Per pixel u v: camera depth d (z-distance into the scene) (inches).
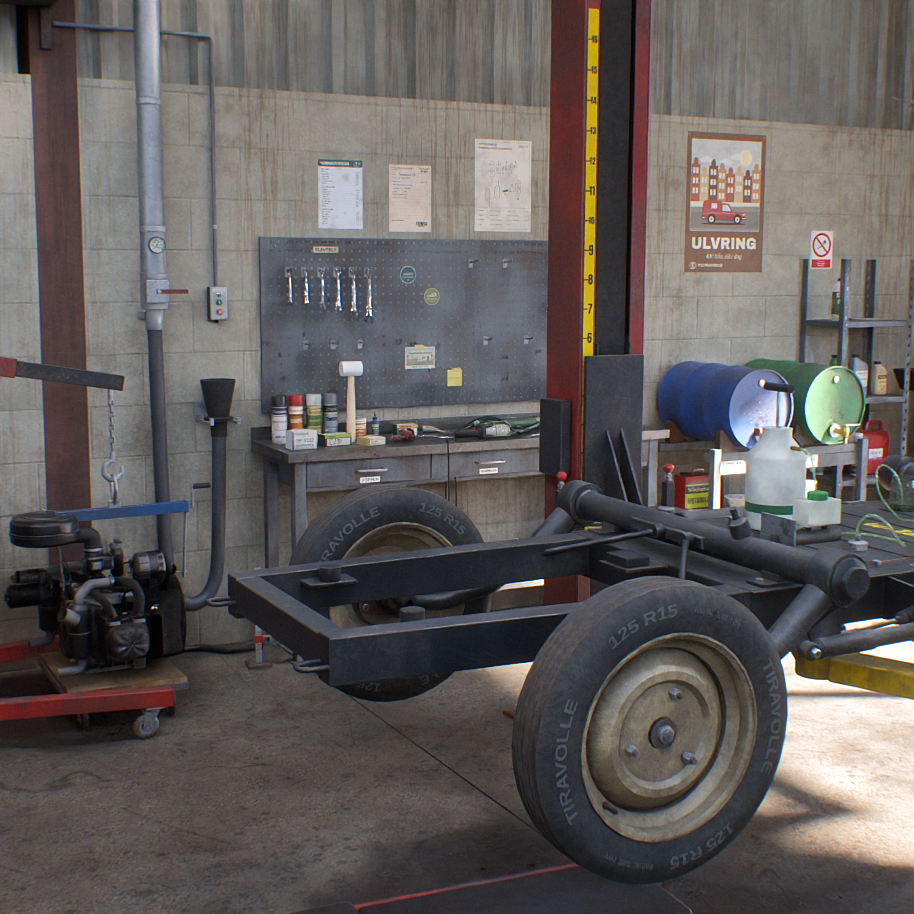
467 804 169.30
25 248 215.88
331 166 237.37
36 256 216.79
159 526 225.21
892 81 294.39
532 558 139.91
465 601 146.73
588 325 186.97
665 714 103.97
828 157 287.44
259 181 231.89
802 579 118.73
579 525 153.19
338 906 129.74
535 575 140.34
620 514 143.06
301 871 150.54
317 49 234.90
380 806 168.55
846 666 122.90
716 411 256.78
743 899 144.41
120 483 227.43
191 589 235.34
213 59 225.02
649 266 270.24
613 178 186.56
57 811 166.57
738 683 106.23
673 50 266.55
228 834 160.14
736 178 277.18
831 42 284.03
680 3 265.94
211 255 229.68
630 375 189.94
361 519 142.10
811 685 217.54
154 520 230.86
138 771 179.70
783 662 229.97
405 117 242.61
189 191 226.65
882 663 122.58
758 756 106.99
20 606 200.94
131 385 226.24
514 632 110.72
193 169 226.50
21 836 159.31
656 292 271.77
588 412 187.53
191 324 229.58
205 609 236.95
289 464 225.71
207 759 184.12
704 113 271.71
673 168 269.96
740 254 280.02
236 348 233.68
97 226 220.54
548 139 256.34
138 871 150.35
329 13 234.25
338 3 234.36
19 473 219.75
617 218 187.65
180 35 222.06
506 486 261.52
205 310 230.38
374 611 147.20
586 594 192.37
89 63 217.97
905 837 160.18
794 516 129.61
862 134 290.88
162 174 217.66
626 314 194.39
